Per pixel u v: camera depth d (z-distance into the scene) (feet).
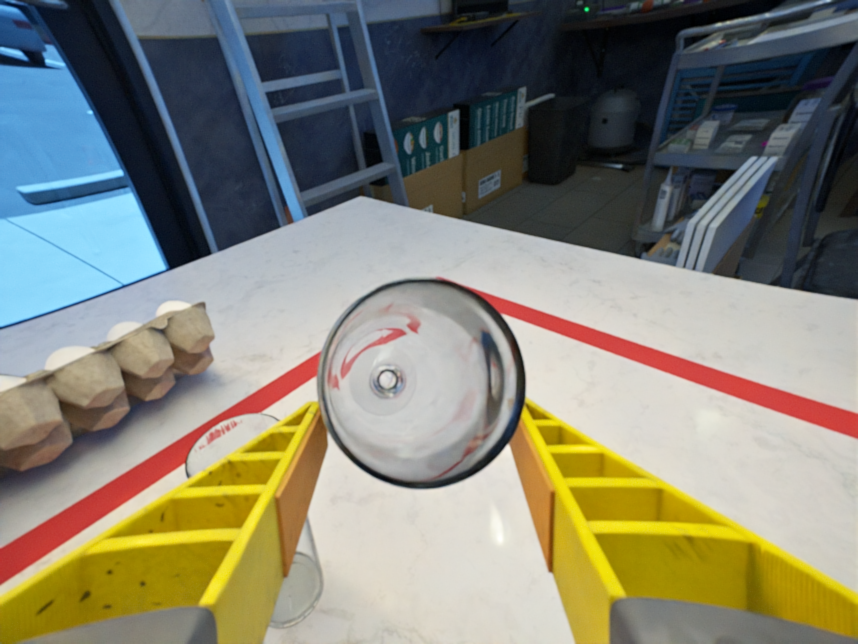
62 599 0.270
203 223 6.450
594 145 12.453
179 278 2.789
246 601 0.266
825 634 0.222
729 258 5.005
